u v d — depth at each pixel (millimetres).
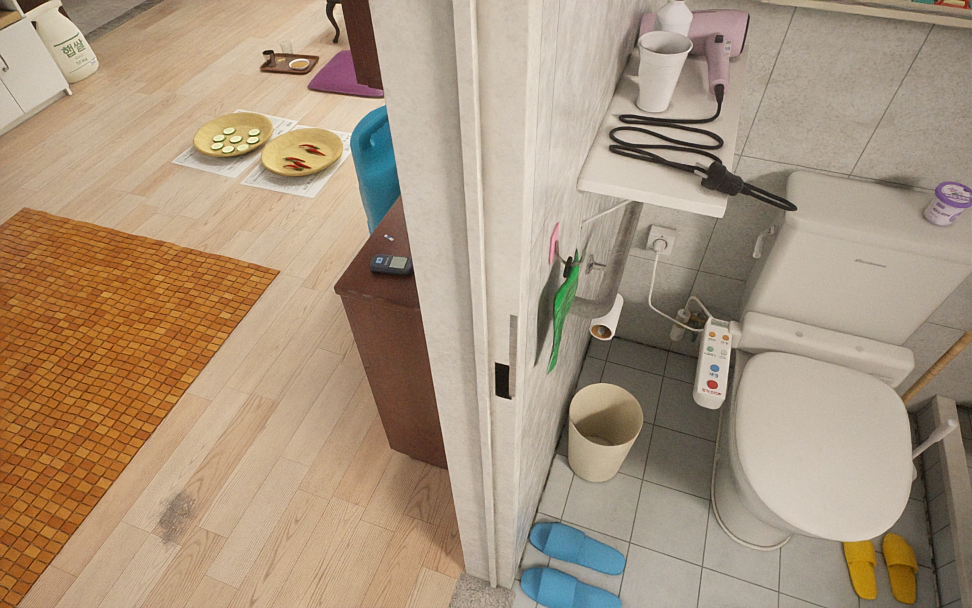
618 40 824
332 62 3342
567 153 661
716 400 1347
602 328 1177
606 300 940
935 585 1499
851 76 1180
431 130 490
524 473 1097
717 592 1504
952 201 1156
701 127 858
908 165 1273
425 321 709
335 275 2280
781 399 1323
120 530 1637
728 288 1712
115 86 3320
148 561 1580
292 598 1513
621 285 1855
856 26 1112
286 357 2024
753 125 1325
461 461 992
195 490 1711
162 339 2080
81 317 2157
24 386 1959
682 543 1587
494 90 441
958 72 1110
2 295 2242
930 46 1095
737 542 1586
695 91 926
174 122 3047
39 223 2521
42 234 2472
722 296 1743
